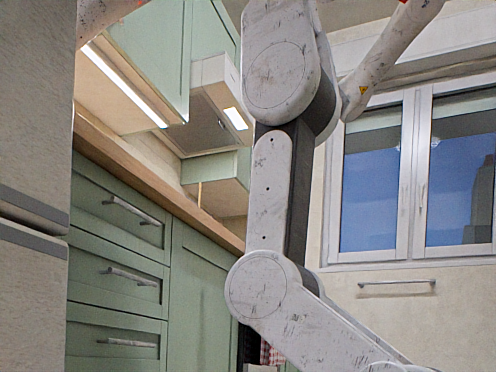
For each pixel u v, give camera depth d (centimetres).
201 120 220.5
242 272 98.3
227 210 303.4
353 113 146.2
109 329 108.1
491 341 255.1
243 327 186.0
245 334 185.6
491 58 255.0
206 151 252.1
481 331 257.1
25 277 70.9
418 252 275.5
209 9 210.9
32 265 72.1
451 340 263.5
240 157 253.1
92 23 93.8
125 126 199.9
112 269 98.9
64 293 78.9
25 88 69.2
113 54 153.2
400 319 275.0
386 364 79.9
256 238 100.3
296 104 93.1
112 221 107.3
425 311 269.2
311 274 104.1
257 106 96.7
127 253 112.0
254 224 100.6
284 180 96.8
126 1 92.1
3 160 66.2
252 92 97.3
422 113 274.6
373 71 135.8
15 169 68.2
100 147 94.0
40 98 72.0
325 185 301.1
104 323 104.9
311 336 89.9
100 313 103.4
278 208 97.5
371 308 282.0
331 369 87.7
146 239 121.1
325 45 104.1
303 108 95.1
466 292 260.3
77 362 97.0
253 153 100.8
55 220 76.0
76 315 96.1
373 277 281.5
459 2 261.7
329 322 88.0
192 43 195.3
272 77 94.9
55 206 76.0
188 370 147.5
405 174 278.6
